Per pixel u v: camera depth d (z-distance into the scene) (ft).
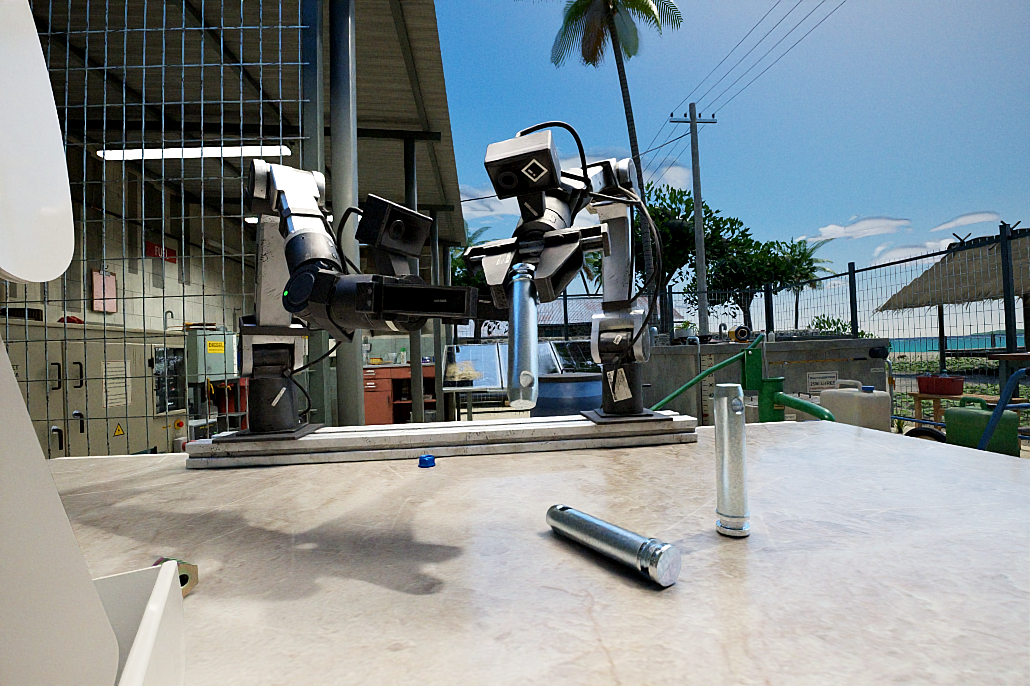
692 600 0.911
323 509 1.558
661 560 0.955
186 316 14.383
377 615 0.900
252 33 6.922
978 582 0.900
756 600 0.897
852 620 0.809
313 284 1.466
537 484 1.773
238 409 13.995
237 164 11.948
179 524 1.438
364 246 19.625
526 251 1.454
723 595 0.923
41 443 6.408
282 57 7.492
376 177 12.773
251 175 1.930
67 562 0.250
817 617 0.827
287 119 9.614
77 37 6.904
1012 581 0.892
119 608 0.680
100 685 0.311
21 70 0.178
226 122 9.734
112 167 11.427
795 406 5.937
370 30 6.862
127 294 11.884
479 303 1.449
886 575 0.958
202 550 1.232
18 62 0.176
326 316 1.488
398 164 11.854
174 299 13.817
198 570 1.111
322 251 1.640
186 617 0.900
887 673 0.669
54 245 0.185
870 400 7.849
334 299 1.456
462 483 1.825
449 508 1.531
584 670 0.721
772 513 1.359
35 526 0.221
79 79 7.965
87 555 1.203
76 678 0.283
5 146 0.166
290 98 8.730
